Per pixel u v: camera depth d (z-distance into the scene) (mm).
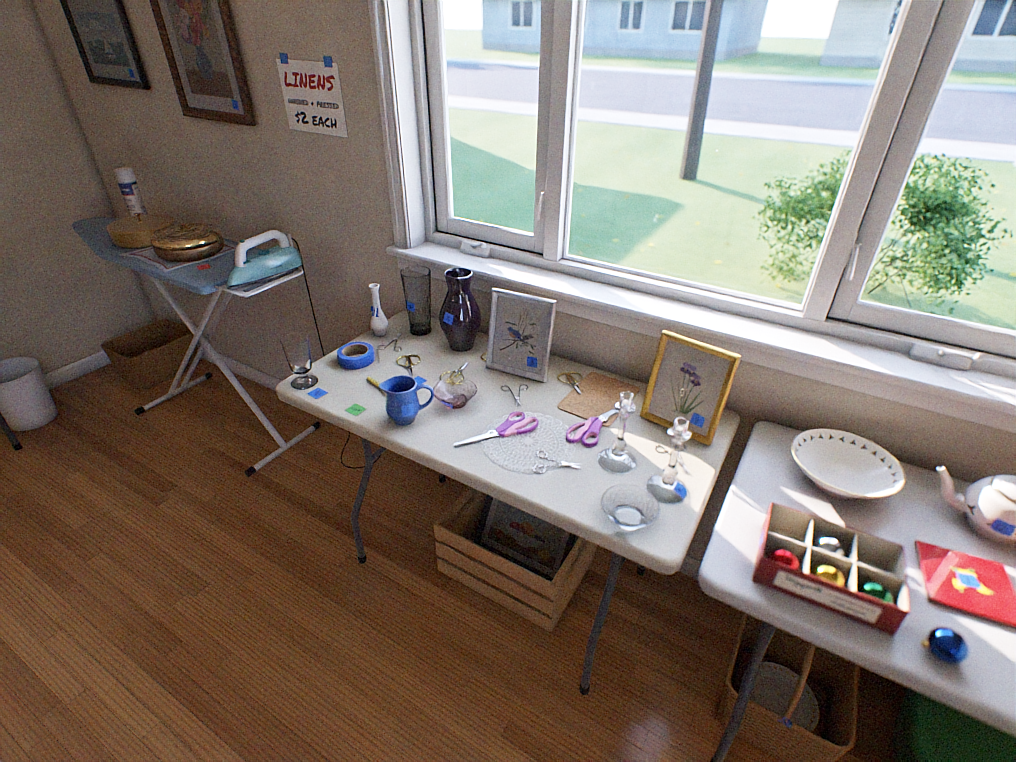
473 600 1879
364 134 1811
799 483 1315
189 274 1968
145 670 1676
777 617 1036
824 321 1430
